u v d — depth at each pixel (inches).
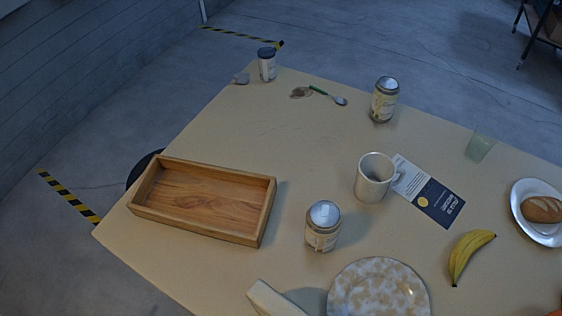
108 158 69.18
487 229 22.96
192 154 30.58
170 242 24.57
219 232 23.17
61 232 56.41
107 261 52.69
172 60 94.42
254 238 22.57
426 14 112.12
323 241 21.33
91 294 48.35
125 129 75.24
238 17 111.31
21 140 62.90
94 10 68.94
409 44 96.47
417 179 27.62
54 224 57.61
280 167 29.20
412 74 85.63
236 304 21.30
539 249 22.08
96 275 50.78
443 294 20.80
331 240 21.52
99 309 46.67
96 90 79.86
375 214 25.65
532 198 23.64
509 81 84.13
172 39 99.74
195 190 27.33
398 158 29.27
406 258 22.96
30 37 56.30
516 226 23.76
